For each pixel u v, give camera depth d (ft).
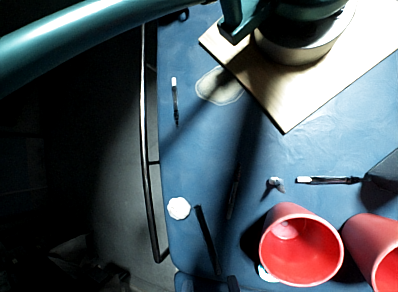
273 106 0.766
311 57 0.620
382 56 0.544
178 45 1.005
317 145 0.720
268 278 0.795
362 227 0.544
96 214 5.799
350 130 0.651
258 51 0.770
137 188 4.640
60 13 0.226
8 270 3.292
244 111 0.862
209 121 0.948
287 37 0.584
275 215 0.608
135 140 4.553
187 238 1.063
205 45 0.889
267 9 0.505
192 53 0.964
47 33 0.223
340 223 0.686
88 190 5.918
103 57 5.139
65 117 6.547
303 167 0.754
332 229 0.458
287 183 0.792
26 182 6.947
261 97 0.787
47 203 7.864
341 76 0.622
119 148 4.881
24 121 6.742
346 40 0.597
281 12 0.485
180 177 1.050
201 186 0.994
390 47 0.528
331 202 0.703
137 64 4.420
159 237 4.436
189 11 0.953
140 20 0.315
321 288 0.727
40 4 4.240
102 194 5.481
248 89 0.813
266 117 0.816
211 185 0.967
